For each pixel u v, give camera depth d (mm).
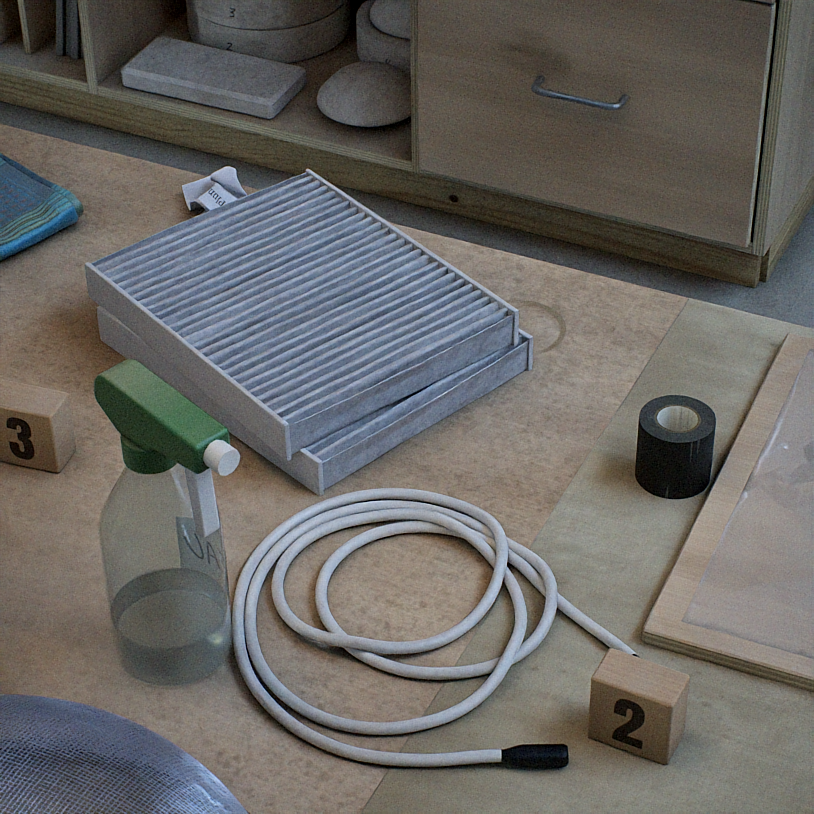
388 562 1317
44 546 1333
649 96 2718
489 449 1405
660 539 1330
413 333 1417
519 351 1456
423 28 2813
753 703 1216
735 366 1474
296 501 1365
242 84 3092
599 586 1296
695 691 1224
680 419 1367
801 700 1218
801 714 1209
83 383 1469
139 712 1218
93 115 3272
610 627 1267
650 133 2750
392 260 1496
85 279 1571
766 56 2609
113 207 1650
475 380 1433
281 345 1408
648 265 2955
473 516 1341
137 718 1214
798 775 1172
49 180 1683
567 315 1526
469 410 1439
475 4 2755
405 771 1178
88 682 1237
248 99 3065
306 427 1352
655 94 2712
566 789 1166
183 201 1655
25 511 1361
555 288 1554
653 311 1529
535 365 1479
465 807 1157
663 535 1333
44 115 3310
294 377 1387
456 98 2856
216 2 3153
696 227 2804
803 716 1208
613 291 1550
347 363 1401
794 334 1484
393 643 1243
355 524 1340
